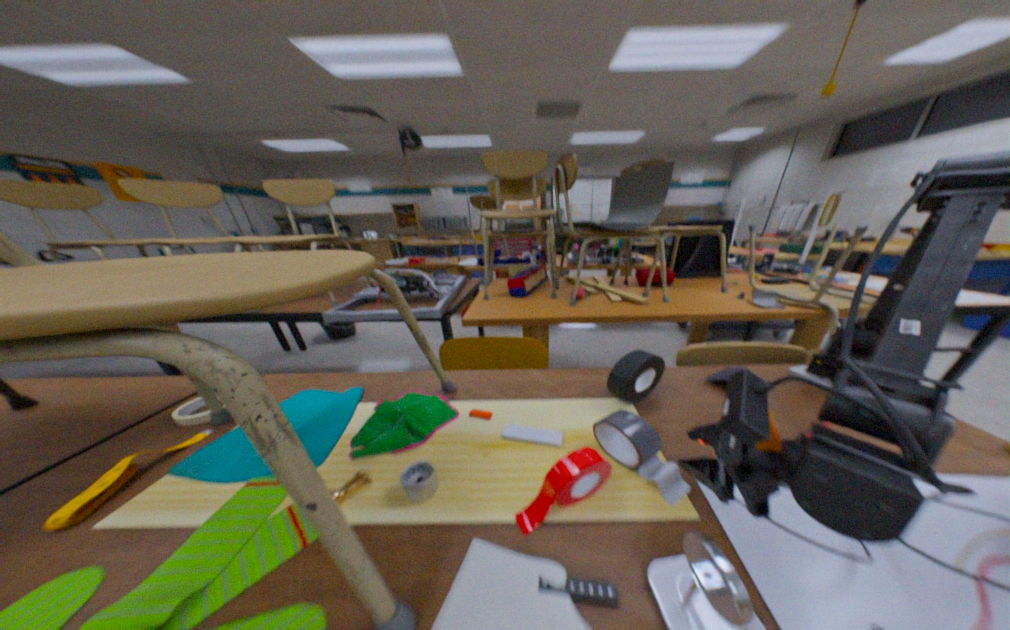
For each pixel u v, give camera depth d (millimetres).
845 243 3201
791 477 246
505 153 1419
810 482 232
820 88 2945
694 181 5569
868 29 2036
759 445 303
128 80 2485
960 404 1417
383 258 5661
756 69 2549
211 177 4547
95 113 3153
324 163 5407
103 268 302
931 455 226
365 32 1940
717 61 2402
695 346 743
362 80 2581
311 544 331
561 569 293
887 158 3167
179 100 2887
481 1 1700
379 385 661
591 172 5492
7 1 1619
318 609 274
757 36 2084
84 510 371
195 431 523
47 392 664
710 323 2176
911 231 2666
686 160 5401
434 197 5692
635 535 333
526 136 4343
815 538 323
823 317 1121
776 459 292
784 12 1848
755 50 2255
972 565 295
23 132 2848
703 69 2526
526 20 1867
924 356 261
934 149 2803
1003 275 2339
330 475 421
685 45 2171
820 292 1078
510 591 282
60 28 1841
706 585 213
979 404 1413
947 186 326
